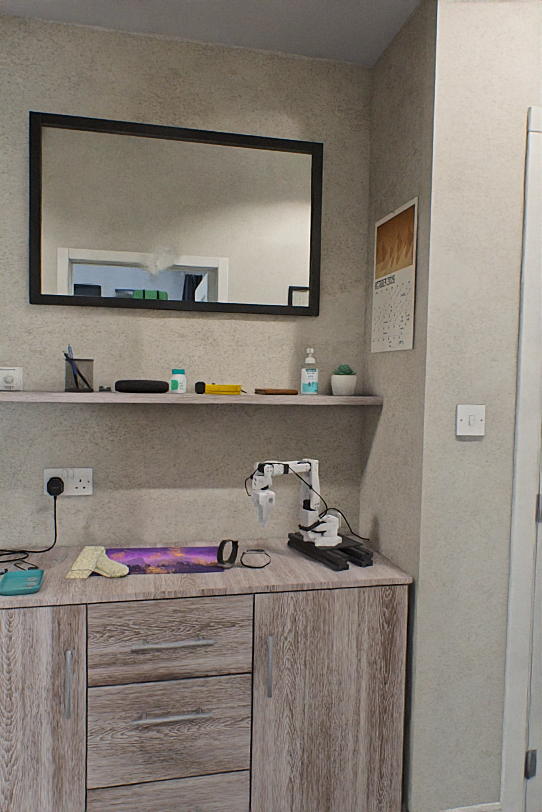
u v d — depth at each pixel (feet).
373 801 5.291
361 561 5.484
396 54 5.804
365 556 5.477
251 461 6.362
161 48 5.938
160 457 6.151
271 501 5.293
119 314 5.987
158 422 6.128
